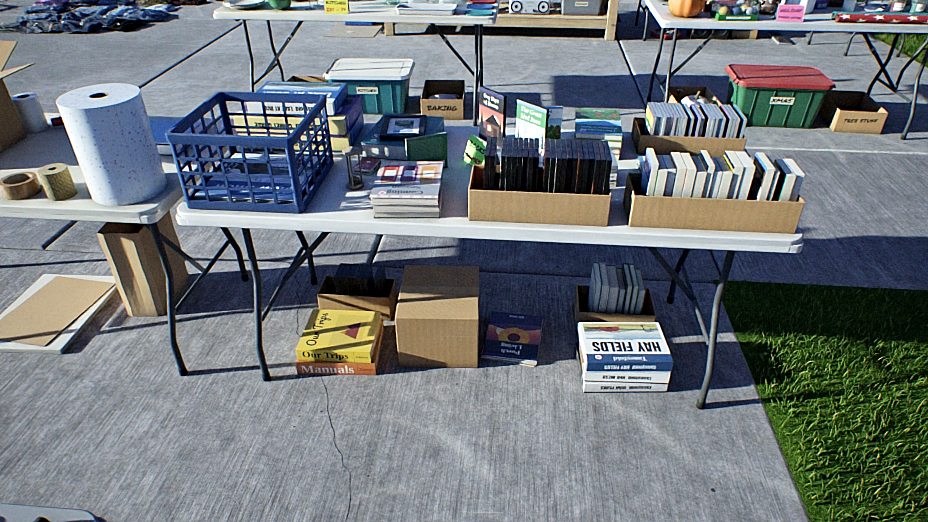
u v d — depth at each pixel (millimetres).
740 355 2449
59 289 2773
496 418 2185
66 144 2302
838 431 2127
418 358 2369
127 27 6617
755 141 4177
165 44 6176
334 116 2189
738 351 2468
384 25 6791
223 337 2542
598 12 6179
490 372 2373
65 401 2254
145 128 1884
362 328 2415
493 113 2236
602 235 1790
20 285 2841
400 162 1998
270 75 5360
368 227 1846
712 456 2049
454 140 2327
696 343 2508
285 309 2693
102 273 2919
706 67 5528
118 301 2742
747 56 5809
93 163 1837
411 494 1932
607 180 1749
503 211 1810
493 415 2196
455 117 4491
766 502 1907
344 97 2314
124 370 2385
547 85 5132
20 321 2587
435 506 1897
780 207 1731
